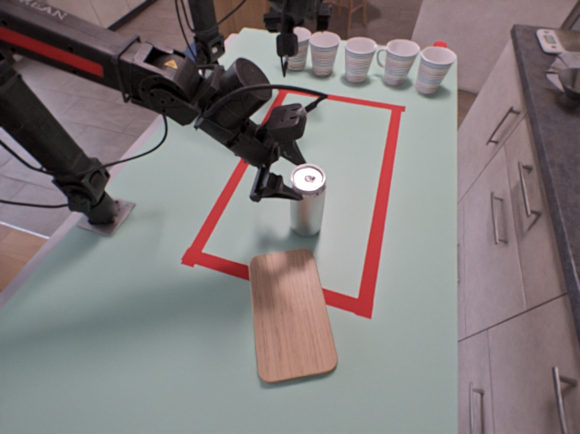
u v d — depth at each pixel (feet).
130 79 1.150
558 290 2.014
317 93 1.137
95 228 2.064
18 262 5.291
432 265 1.875
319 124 2.688
